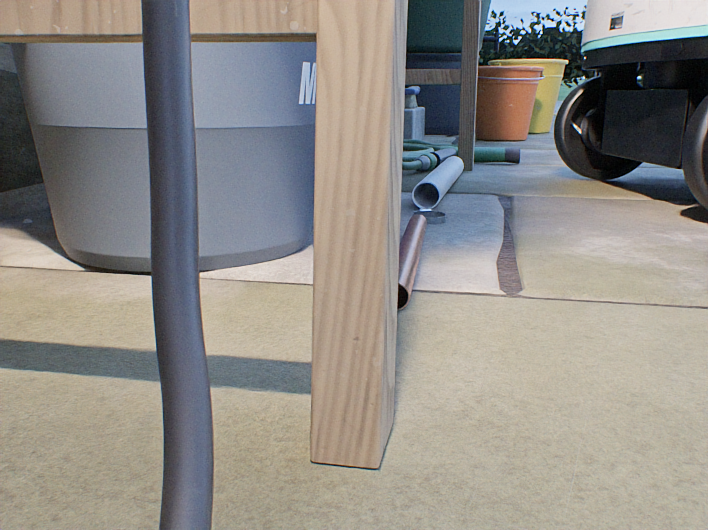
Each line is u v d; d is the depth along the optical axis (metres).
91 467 0.306
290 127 0.639
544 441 0.331
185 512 0.158
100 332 0.476
